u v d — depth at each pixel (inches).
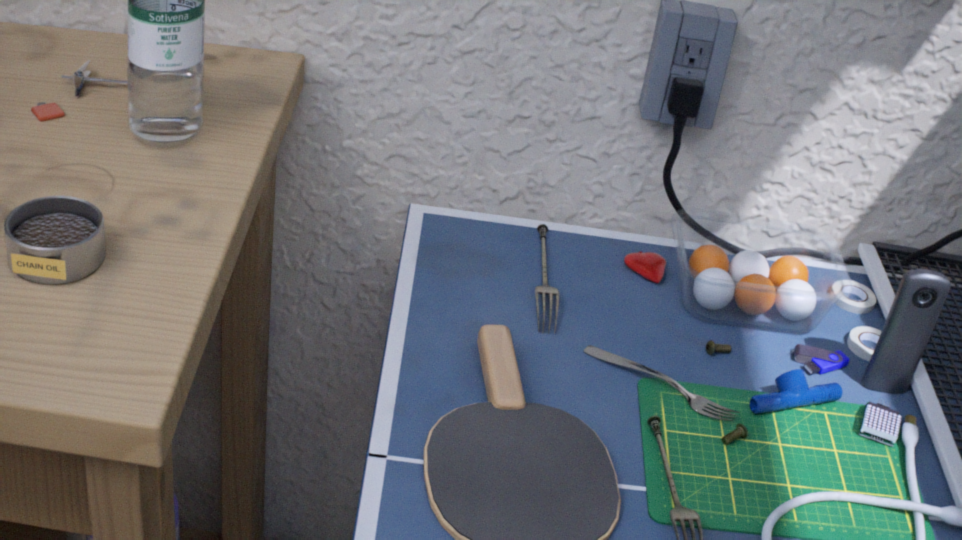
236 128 40.81
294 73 44.86
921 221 49.23
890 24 44.37
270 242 50.09
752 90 46.38
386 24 45.72
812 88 46.15
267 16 45.76
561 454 36.77
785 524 35.92
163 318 31.81
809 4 44.18
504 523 34.30
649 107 45.61
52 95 41.33
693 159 48.28
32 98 41.00
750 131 47.40
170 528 35.41
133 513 31.09
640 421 39.30
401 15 45.48
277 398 56.65
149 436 28.60
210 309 33.30
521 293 44.52
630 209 49.78
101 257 33.23
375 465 36.14
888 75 45.58
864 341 44.70
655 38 44.64
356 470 59.00
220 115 41.45
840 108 46.55
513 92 47.07
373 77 47.03
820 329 45.00
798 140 47.48
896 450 39.41
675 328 43.89
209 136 40.14
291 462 58.96
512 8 45.08
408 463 36.41
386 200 50.19
